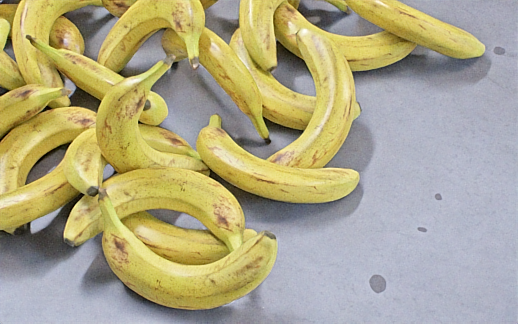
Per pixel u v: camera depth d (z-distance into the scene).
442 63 1.175
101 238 1.040
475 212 1.055
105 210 0.980
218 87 1.158
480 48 1.161
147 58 1.185
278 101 1.108
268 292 1.001
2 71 1.128
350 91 1.079
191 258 0.999
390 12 1.138
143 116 1.054
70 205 1.065
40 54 1.126
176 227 1.015
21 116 1.085
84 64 1.122
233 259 0.955
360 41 1.156
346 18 1.219
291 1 1.204
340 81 1.080
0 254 1.031
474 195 1.067
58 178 1.024
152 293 0.979
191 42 1.062
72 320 0.986
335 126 1.067
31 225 1.051
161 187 1.004
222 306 0.993
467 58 1.162
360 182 1.078
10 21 1.183
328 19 1.219
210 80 1.164
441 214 1.053
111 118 0.978
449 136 1.113
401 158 1.096
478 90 1.151
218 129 1.081
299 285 1.006
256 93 1.073
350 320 0.983
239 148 1.057
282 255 1.026
